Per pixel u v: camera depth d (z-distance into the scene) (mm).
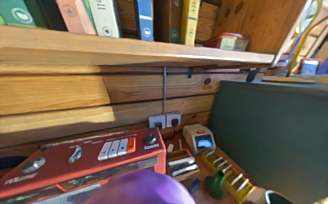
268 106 287
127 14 232
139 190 50
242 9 237
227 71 443
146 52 108
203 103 487
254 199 243
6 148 279
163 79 347
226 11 276
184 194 59
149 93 353
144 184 55
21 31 71
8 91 222
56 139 317
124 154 205
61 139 320
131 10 231
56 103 266
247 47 238
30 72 224
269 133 293
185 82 387
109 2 125
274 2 184
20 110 246
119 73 301
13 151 285
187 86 400
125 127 389
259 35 212
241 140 382
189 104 455
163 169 256
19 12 97
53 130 296
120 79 296
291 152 254
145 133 275
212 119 524
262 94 297
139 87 329
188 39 143
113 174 198
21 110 247
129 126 395
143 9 130
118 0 216
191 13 128
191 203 62
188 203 57
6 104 231
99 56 118
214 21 313
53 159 193
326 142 203
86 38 85
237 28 254
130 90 323
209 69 372
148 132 280
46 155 203
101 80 279
